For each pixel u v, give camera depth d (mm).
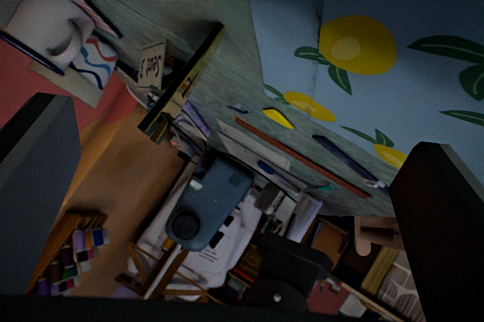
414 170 109
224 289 4247
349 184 567
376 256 2502
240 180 1179
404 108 244
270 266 635
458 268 89
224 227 1986
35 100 98
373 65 214
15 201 80
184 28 373
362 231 1156
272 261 641
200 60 298
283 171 820
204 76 488
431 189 101
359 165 457
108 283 2245
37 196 89
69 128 104
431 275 98
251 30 292
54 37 500
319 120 353
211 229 1163
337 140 417
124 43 581
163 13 370
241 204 2040
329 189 665
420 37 175
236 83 436
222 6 285
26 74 787
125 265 2375
